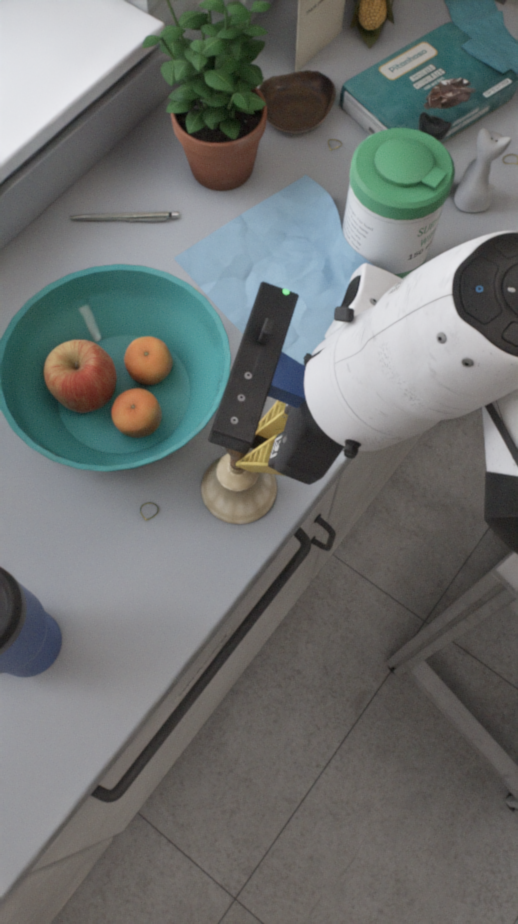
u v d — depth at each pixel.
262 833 1.508
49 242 0.949
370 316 0.447
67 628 0.768
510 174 0.991
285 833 1.508
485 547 1.731
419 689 1.613
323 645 1.647
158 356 0.839
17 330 0.822
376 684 1.616
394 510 1.764
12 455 0.839
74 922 1.449
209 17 0.834
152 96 1.009
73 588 0.783
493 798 1.533
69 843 0.953
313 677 1.622
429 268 0.402
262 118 0.900
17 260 0.938
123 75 0.962
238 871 1.483
